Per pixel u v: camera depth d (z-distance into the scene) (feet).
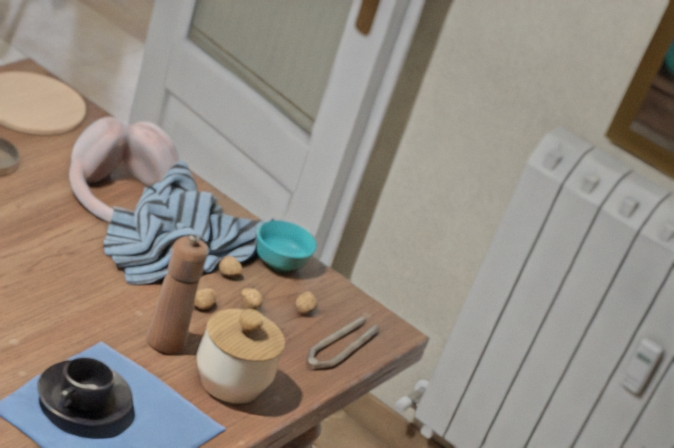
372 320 6.783
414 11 8.146
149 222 6.701
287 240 7.021
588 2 7.825
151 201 6.791
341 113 8.647
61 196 6.975
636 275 7.916
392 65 8.395
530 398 8.737
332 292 6.884
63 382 5.723
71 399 5.716
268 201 9.420
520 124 8.408
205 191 7.312
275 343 5.976
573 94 8.101
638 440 8.325
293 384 6.275
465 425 9.171
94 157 6.916
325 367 6.401
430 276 9.299
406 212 9.230
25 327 6.148
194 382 6.129
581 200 7.968
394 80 8.427
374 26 8.235
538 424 8.774
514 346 8.667
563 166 8.016
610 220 7.893
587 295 8.179
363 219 9.495
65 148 7.316
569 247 8.137
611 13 7.759
